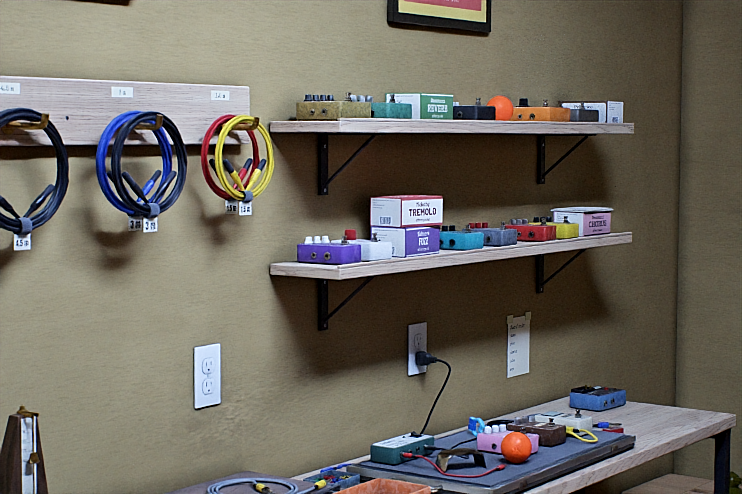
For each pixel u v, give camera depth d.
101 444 2.562
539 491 2.882
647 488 4.233
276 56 2.891
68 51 2.457
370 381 3.200
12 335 2.390
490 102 3.337
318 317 3.036
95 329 2.537
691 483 4.296
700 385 4.438
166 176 2.577
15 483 2.289
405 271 2.975
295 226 2.965
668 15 4.317
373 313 3.196
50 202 2.371
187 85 2.656
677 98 4.395
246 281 2.851
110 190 2.466
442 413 3.438
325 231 3.045
